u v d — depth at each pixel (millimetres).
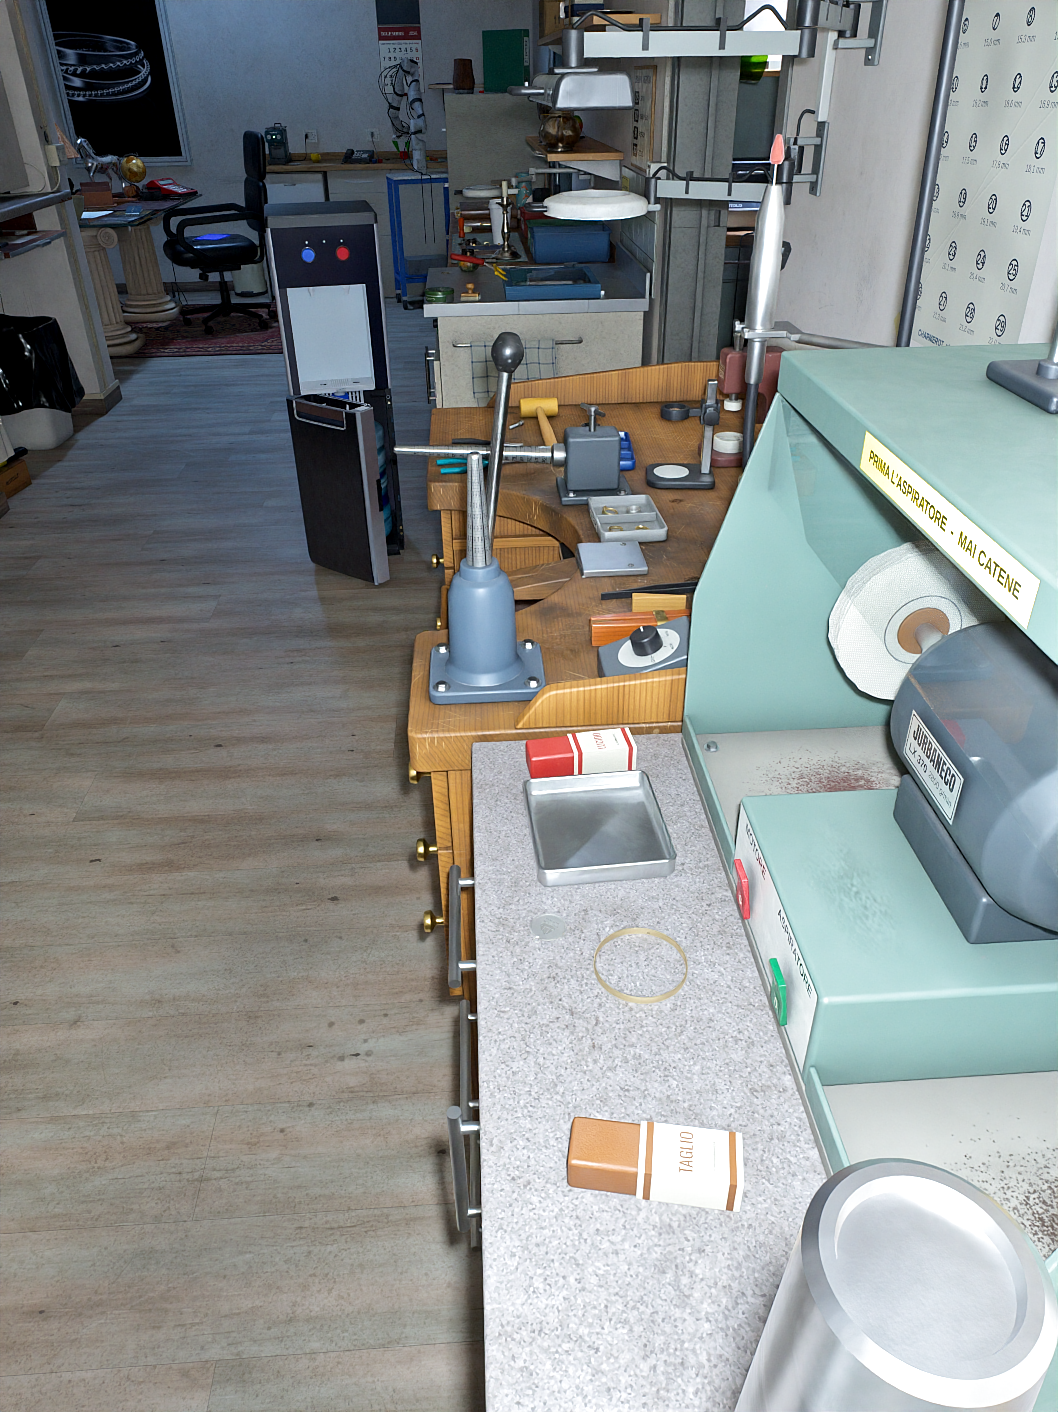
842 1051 561
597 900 730
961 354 697
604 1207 532
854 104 1387
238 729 2550
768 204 858
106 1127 1584
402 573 3337
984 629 596
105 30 6922
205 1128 1580
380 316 3004
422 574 3328
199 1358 1296
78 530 3699
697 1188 523
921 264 785
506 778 858
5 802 2305
